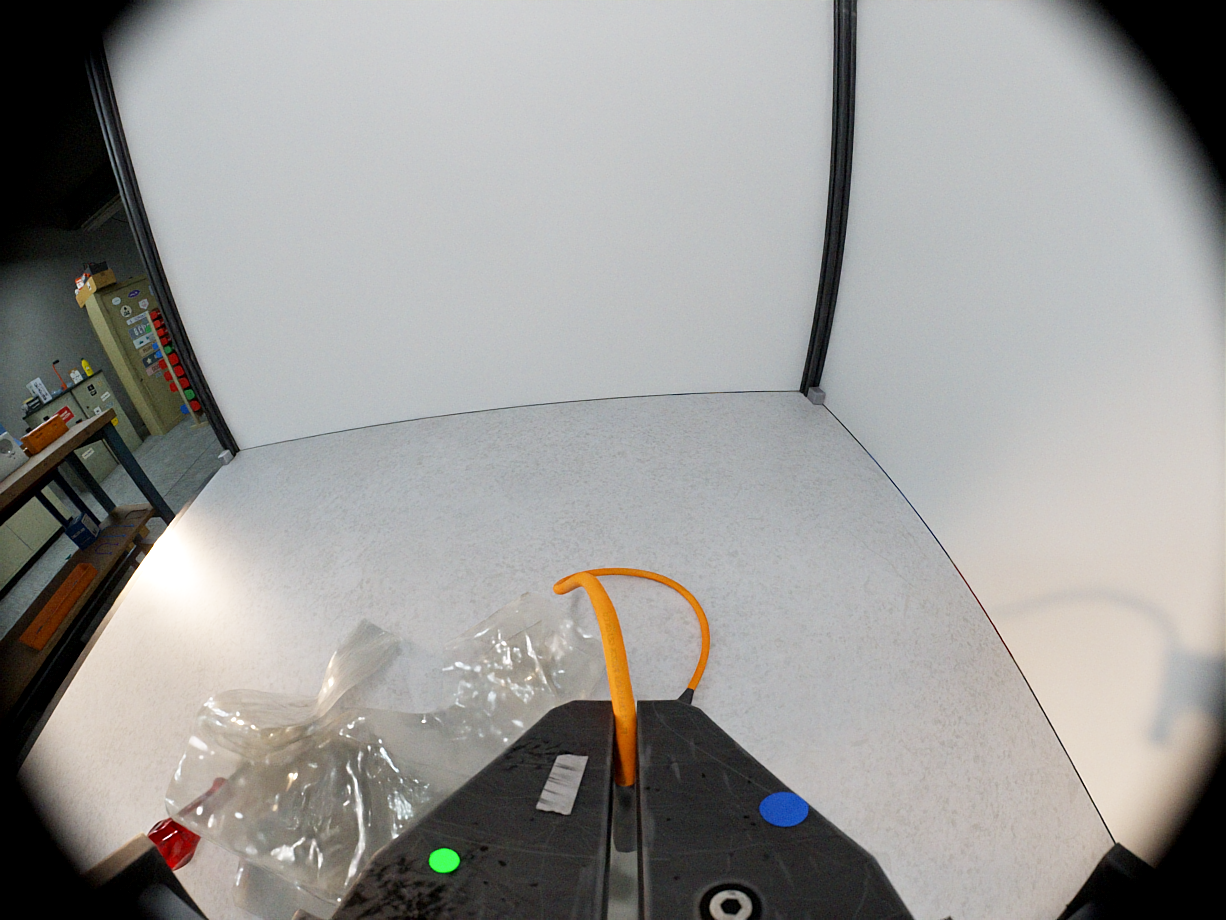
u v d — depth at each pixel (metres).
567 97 0.248
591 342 0.429
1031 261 0.132
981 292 0.186
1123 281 0.072
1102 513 0.105
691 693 0.194
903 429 0.319
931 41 0.113
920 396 0.287
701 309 0.416
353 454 0.401
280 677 0.179
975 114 0.120
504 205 0.317
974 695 0.155
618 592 0.263
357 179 0.259
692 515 0.320
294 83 0.163
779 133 0.279
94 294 1.174
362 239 0.304
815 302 0.416
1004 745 0.118
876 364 0.348
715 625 0.238
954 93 0.125
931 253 0.227
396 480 0.361
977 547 0.222
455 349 0.409
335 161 0.238
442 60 0.197
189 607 0.202
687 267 0.382
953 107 0.134
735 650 0.222
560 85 0.238
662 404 0.464
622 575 0.275
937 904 0.064
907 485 0.319
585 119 0.267
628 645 0.230
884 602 0.234
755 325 0.433
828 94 0.240
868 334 0.351
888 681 0.184
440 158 0.269
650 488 0.347
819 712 0.179
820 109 0.254
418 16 0.157
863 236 0.312
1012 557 0.182
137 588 0.198
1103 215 0.069
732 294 0.406
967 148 0.143
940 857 0.083
